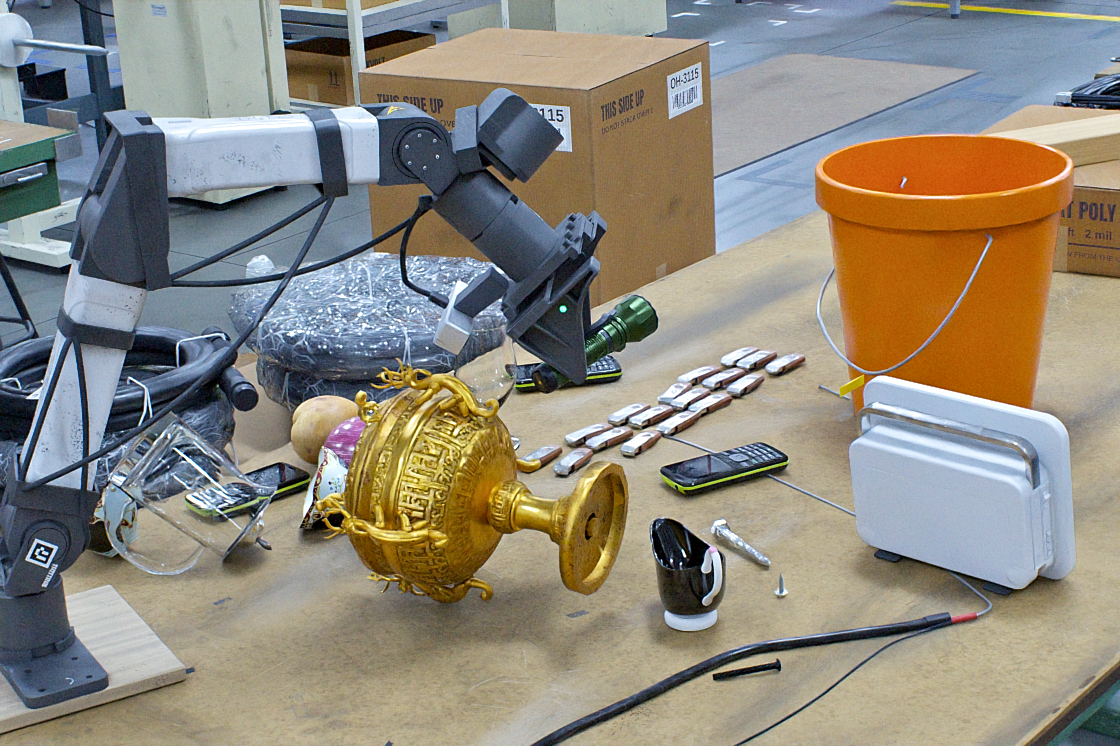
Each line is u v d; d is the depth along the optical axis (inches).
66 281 239.39
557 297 72.21
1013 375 86.61
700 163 212.19
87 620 75.10
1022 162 89.91
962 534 74.50
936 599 74.28
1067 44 329.89
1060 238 107.80
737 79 318.49
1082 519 79.88
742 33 352.66
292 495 86.36
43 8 415.22
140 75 265.20
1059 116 120.44
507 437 74.50
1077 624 71.92
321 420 87.64
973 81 309.20
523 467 76.57
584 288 72.05
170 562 80.84
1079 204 106.70
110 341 69.30
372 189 209.32
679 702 68.38
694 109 209.70
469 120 72.28
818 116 293.21
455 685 70.31
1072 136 109.78
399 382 73.42
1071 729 67.18
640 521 81.98
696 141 210.89
